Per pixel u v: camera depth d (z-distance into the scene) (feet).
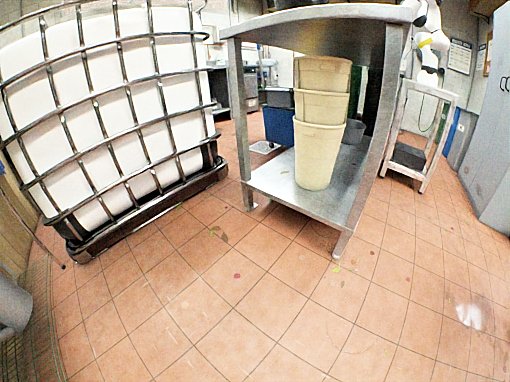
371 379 0.934
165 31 1.784
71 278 1.882
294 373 1.173
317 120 1.838
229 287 2.045
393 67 0.841
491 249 1.476
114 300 1.755
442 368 0.656
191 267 2.290
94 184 2.059
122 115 2.035
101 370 0.943
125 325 1.505
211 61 8.351
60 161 1.528
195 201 3.504
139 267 2.247
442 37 1.417
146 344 1.367
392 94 0.956
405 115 7.355
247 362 1.305
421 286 1.598
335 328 1.500
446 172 3.928
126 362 1.129
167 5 4.946
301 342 1.438
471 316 0.912
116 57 1.564
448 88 4.754
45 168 1.363
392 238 2.363
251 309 1.801
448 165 4.334
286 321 1.653
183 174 3.227
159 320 1.639
